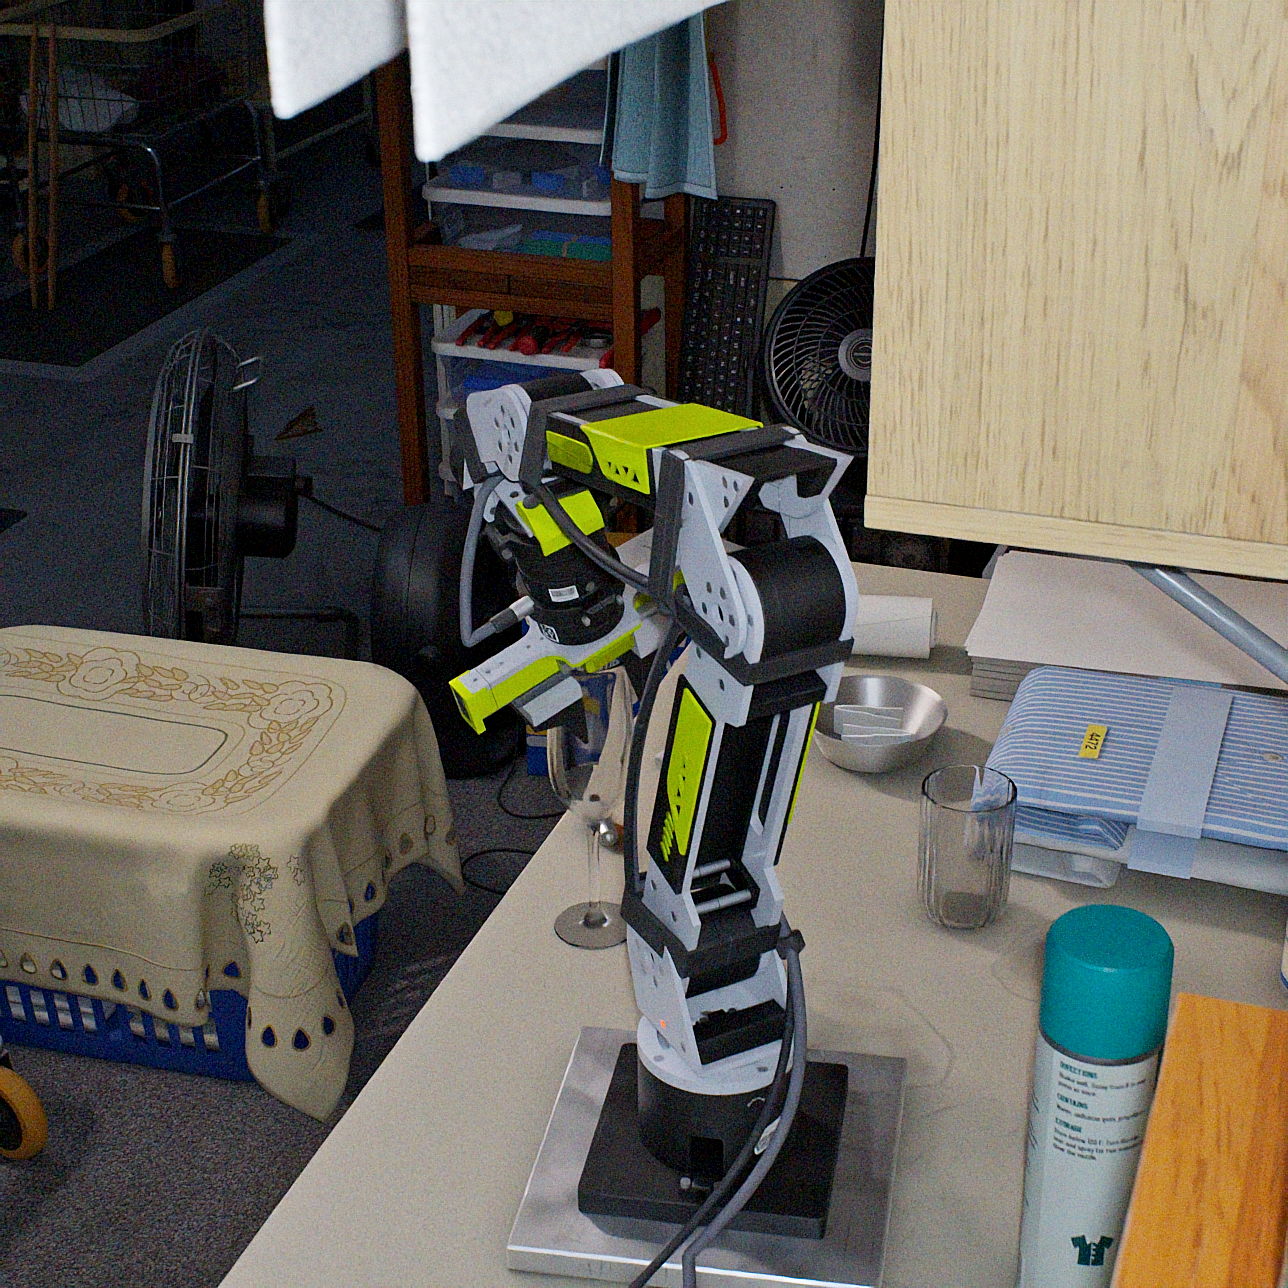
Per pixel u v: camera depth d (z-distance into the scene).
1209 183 0.873
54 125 5.508
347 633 3.918
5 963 2.888
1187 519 0.936
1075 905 1.579
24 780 2.741
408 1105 1.387
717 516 1.073
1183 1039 0.685
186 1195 2.632
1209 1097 0.660
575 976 1.508
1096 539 0.953
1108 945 1.113
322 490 4.563
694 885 1.288
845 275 3.537
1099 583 1.944
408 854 2.916
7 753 2.812
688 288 3.704
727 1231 1.254
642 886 1.262
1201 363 0.905
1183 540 0.940
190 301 5.684
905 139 0.906
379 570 3.427
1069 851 1.596
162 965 2.649
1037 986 1.492
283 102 0.375
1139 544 0.948
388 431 4.859
